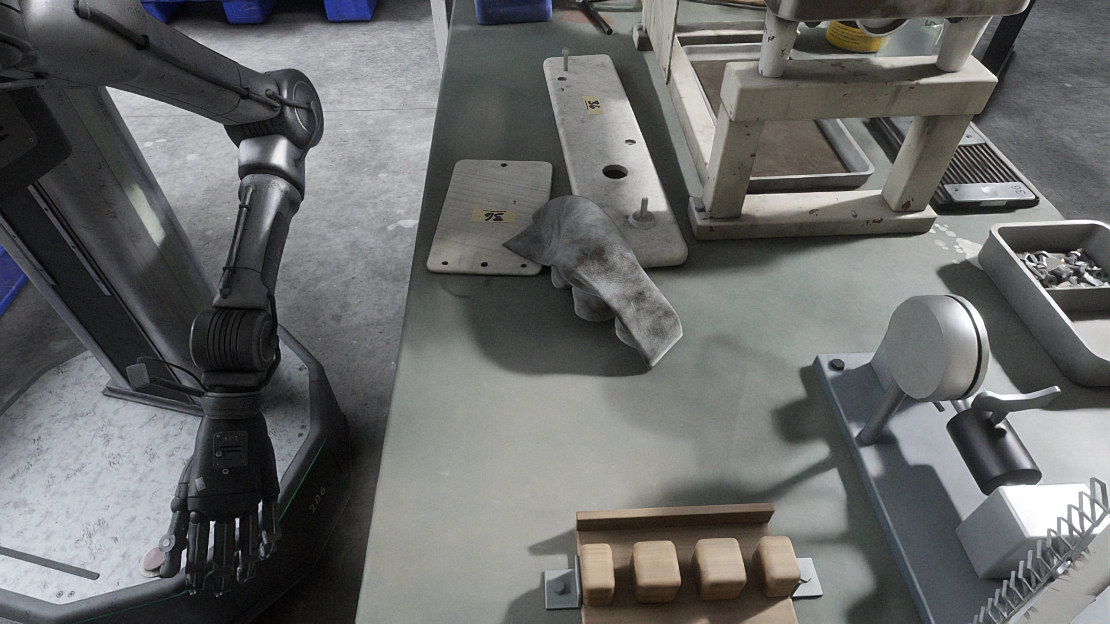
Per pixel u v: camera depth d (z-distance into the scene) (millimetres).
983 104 501
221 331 713
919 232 596
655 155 689
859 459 421
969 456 379
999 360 490
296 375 1148
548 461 432
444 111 757
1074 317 514
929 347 346
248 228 782
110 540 939
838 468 427
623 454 435
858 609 365
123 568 911
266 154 813
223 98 717
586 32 907
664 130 724
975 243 584
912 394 364
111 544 935
